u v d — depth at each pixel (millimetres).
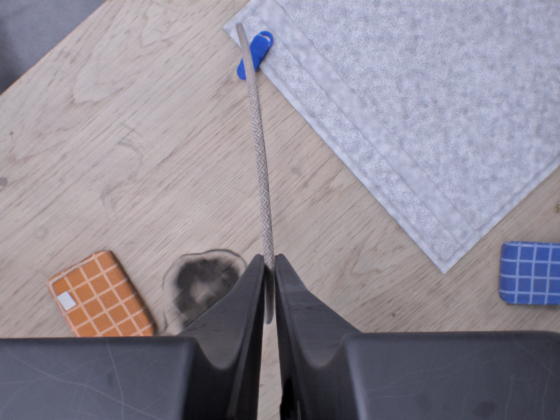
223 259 496
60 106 470
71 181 475
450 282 523
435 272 521
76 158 475
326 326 91
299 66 489
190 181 488
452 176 512
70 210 477
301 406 71
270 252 138
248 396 90
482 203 518
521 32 512
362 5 492
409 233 511
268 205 135
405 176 507
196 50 481
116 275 468
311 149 499
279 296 118
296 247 503
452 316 526
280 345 126
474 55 508
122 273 479
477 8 505
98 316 469
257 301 107
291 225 501
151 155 482
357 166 501
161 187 485
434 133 508
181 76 481
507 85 513
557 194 531
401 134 504
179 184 487
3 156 467
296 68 488
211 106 486
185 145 485
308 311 99
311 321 94
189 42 480
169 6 476
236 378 73
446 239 516
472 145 513
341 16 490
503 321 532
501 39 510
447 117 508
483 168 516
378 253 513
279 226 500
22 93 466
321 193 503
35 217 474
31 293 477
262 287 128
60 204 476
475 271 526
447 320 525
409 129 505
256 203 496
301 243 503
